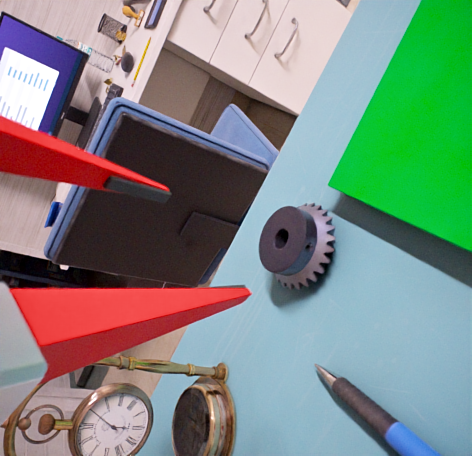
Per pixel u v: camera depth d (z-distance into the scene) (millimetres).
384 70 240
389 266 202
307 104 291
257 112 2151
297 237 225
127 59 1453
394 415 179
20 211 2030
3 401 54
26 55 1593
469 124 173
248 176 1026
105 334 74
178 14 1334
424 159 186
